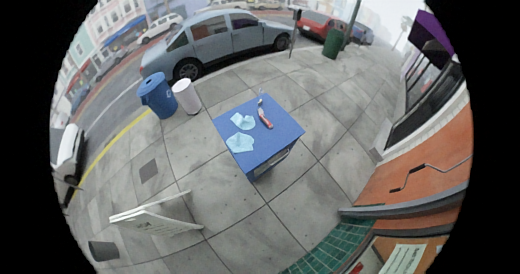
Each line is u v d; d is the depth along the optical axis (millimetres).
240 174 1544
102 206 898
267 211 1337
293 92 2281
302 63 2888
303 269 796
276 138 679
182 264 871
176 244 1013
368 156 1688
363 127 1977
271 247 1117
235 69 2615
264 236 1186
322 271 617
